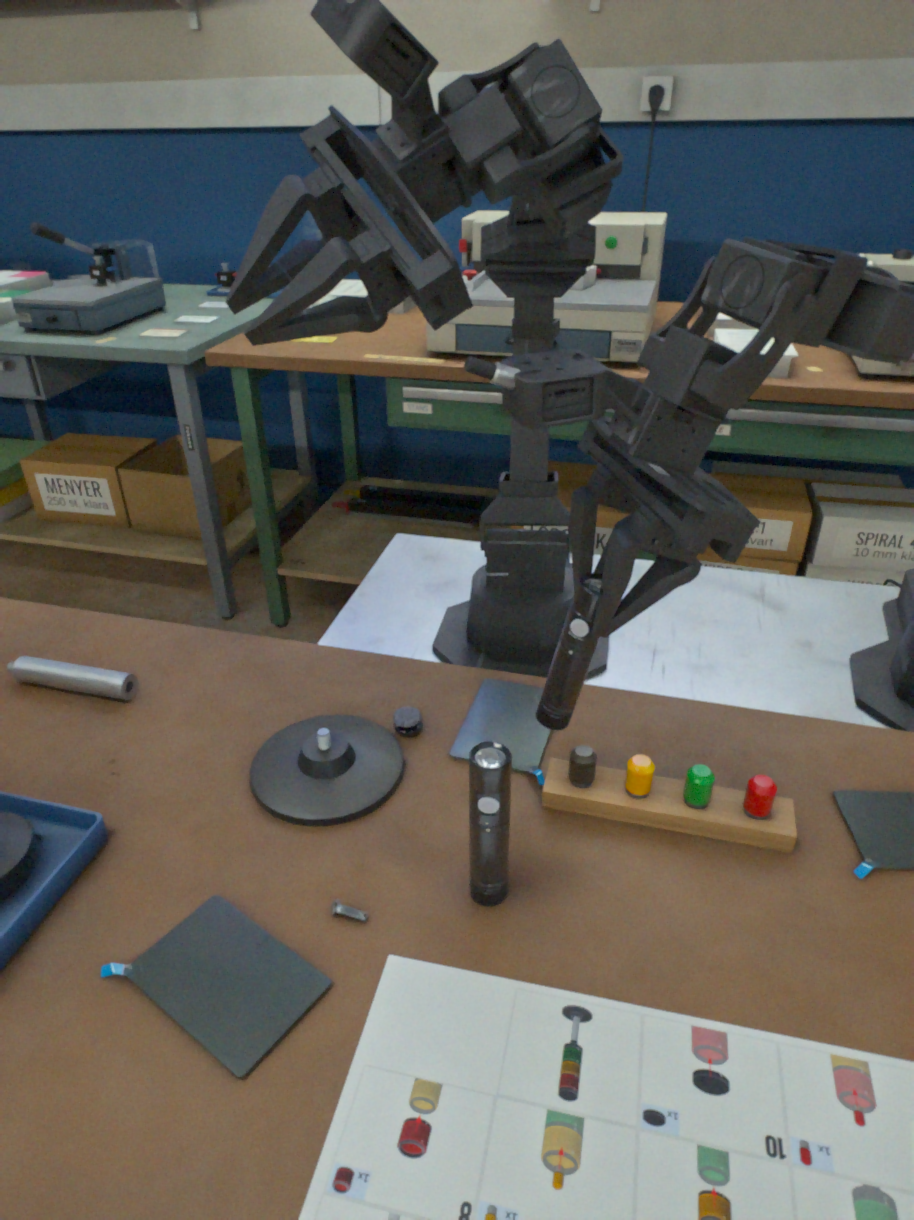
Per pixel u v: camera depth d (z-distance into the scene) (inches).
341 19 14.25
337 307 18.19
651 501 17.89
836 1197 14.87
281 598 91.59
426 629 39.70
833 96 78.40
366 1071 16.96
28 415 118.97
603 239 74.18
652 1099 16.39
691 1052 17.18
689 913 20.13
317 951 19.41
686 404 17.13
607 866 21.40
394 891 20.85
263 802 23.21
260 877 21.30
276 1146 15.80
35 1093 16.73
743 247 16.68
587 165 20.11
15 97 99.54
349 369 73.46
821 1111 16.14
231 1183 15.27
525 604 35.33
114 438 102.70
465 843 22.15
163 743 25.86
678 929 19.75
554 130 17.60
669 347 17.12
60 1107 16.49
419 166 16.95
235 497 99.89
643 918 20.03
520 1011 18.02
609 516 80.26
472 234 78.92
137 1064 17.20
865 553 75.77
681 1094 16.46
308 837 22.44
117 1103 16.53
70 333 83.51
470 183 17.73
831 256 17.30
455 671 28.84
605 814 22.71
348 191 17.98
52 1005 18.37
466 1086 16.67
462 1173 15.32
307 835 22.50
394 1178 15.27
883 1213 14.65
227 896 20.81
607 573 18.85
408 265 16.67
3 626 31.90
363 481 109.65
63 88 97.45
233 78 91.89
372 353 74.69
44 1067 17.18
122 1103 16.53
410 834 22.46
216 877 21.33
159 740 25.99
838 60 76.94
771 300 16.25
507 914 20.20
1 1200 15.10
